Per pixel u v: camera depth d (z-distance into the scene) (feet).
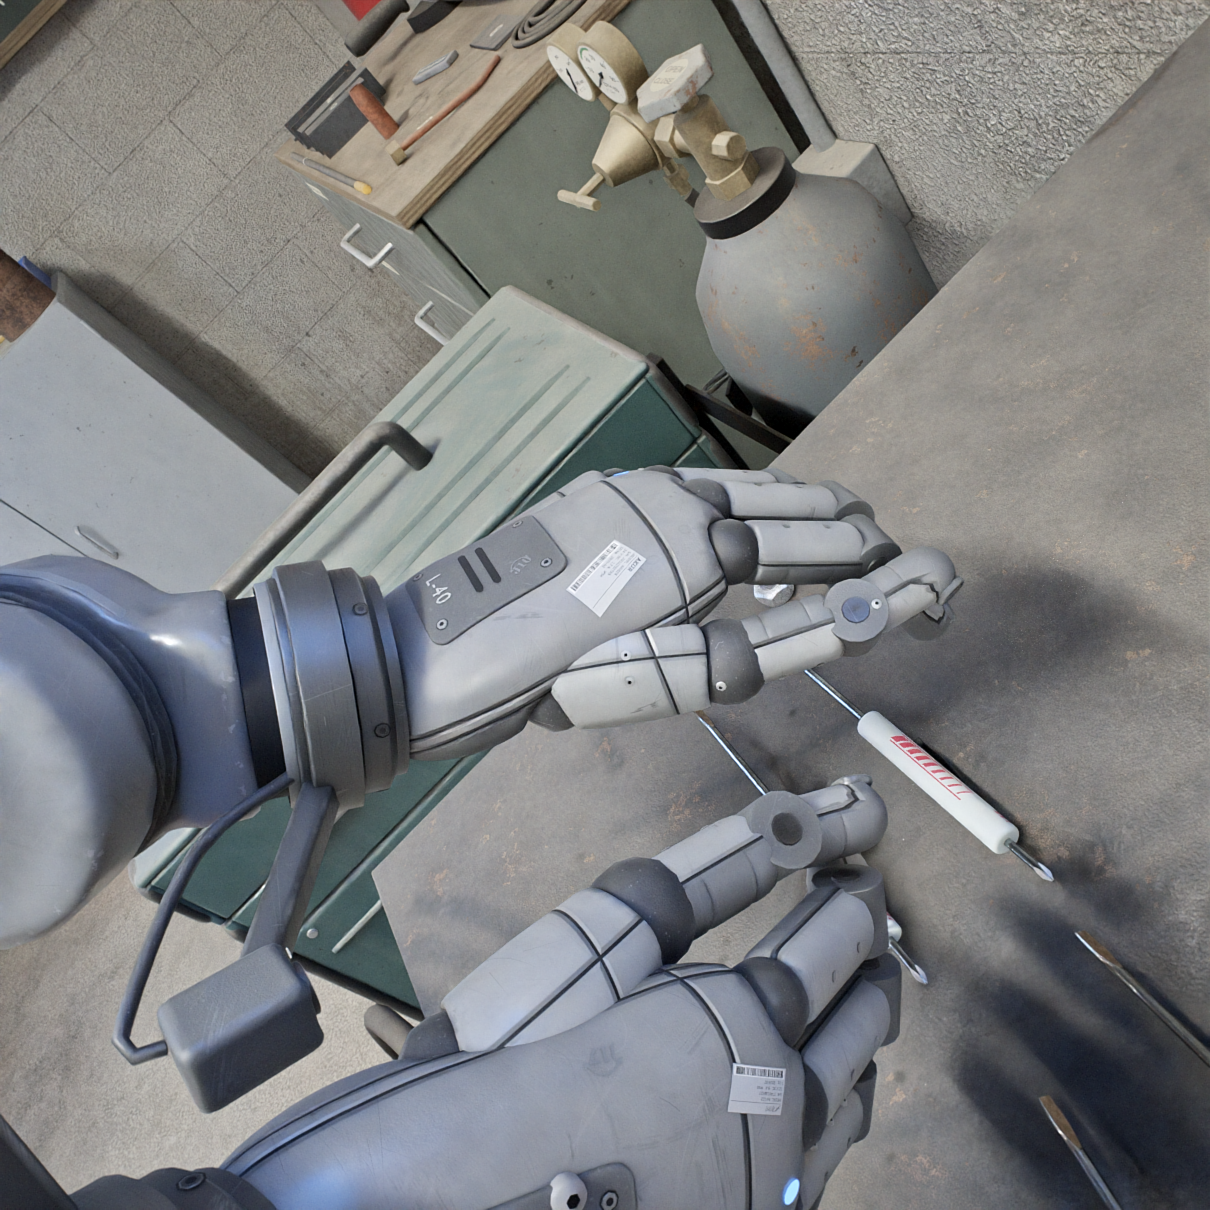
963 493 1.477
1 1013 8.109
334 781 0.810
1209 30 1.743
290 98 8.795
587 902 0.636
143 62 8.247
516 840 1.612
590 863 1.494
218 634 0.786
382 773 0.842
